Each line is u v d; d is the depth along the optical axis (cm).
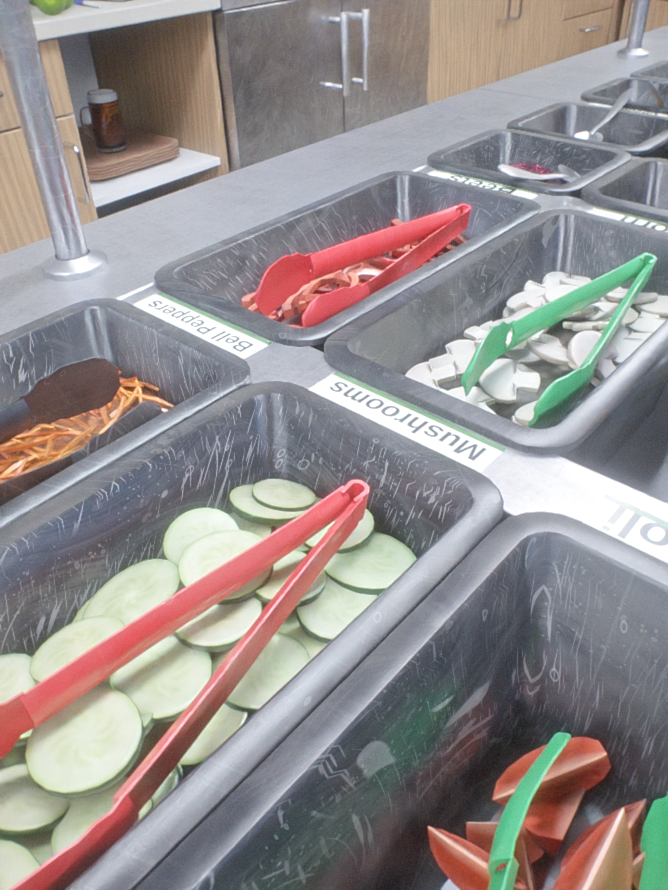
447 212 65.0
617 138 90.6
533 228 60.6
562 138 80.9
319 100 215.7
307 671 27.4
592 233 62.0
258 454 43.3
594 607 32.6
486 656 32.6
